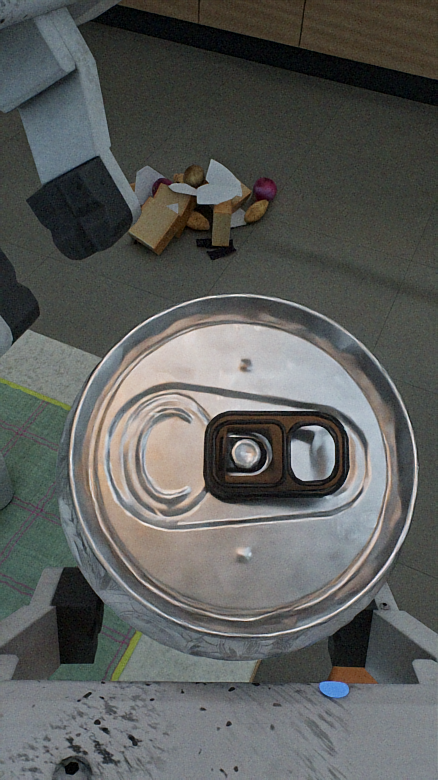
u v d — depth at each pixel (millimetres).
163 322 112
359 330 1773
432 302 1858
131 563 103
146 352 115
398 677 147
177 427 109
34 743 104
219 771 101
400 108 2587
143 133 2386
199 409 110
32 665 146
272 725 109
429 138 2446
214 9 2654
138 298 1819
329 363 114
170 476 106
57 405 637
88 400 106
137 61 2757
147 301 1813
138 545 102
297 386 113
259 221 2072
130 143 2339
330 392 113
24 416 627
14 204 2076
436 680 130
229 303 114
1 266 114
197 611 102
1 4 115
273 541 104
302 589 102
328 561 104
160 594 102
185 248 1969
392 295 1871
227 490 104
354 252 1990
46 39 134
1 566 529
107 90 2584
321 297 1853
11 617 144
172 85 2633
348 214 2116
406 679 145
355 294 1867
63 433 114
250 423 107
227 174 2072
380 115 2544
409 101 2627
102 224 143
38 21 133
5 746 104
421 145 2411
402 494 107
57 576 160
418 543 1371
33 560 531
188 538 103
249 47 2764
